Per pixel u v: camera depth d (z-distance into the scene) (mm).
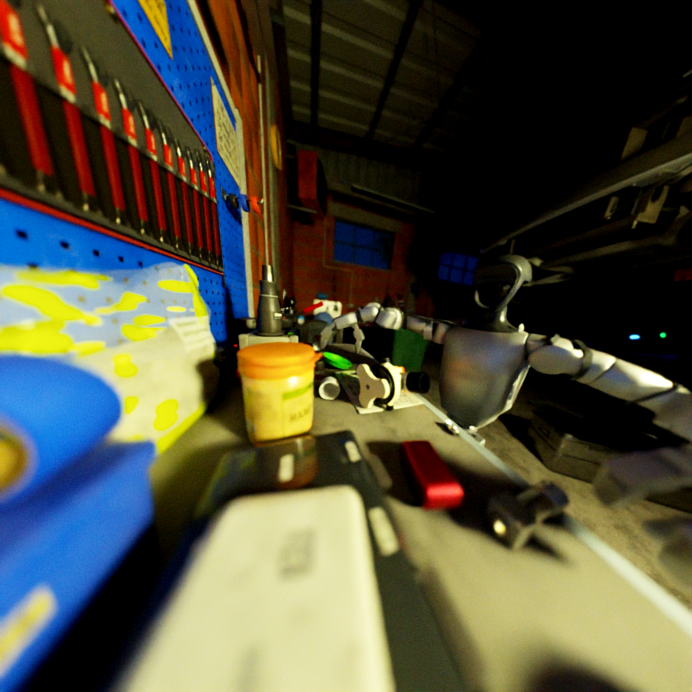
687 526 136
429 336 594
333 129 3245
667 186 878
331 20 2000
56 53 213
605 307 5361
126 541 135
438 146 3712
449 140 3548
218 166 611
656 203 896
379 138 3458
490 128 3323
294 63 2330
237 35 840
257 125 1178
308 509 139
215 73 580
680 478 154
